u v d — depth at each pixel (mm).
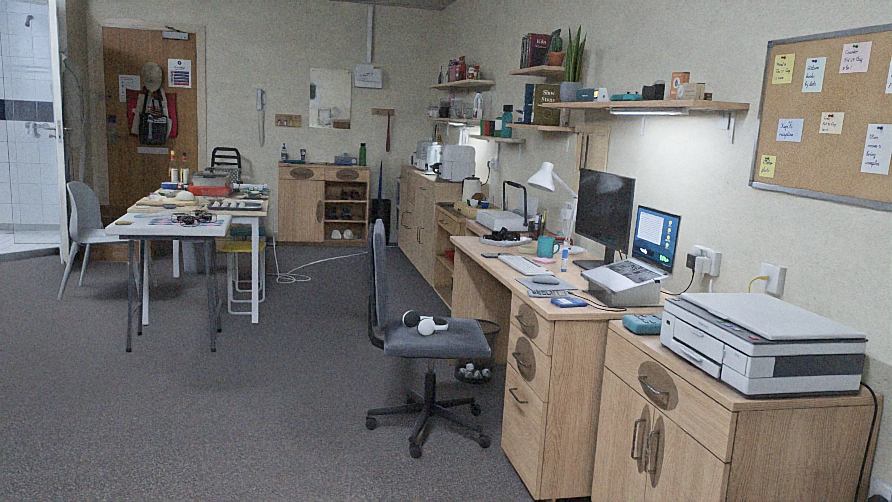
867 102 1896
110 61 6642
